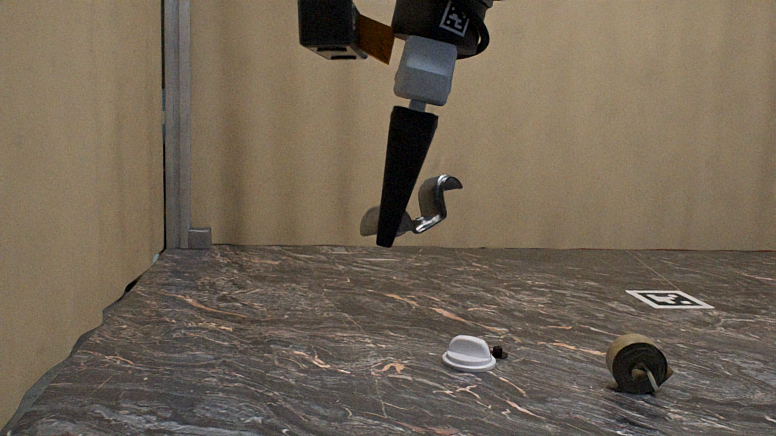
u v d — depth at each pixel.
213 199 1.308
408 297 0.997
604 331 0.876
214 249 1.269
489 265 1.234
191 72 1.257
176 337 0.784
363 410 0.614
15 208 0.588
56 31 0.663
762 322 0.947
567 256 1.346
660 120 1.414
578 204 1.417
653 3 1.368
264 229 1.325
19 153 0.593
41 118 0.634
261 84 1.281
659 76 1.397
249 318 0.866
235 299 0.948
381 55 0.416
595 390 0.683
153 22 1.138
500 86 1.353
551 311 0.956
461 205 1.373
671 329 0.897
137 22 0.999
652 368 0.677
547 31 1.352
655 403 0.657
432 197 0.477
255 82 1.278
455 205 1.372
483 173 1.376
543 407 0.637
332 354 0.751
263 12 1.261
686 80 1.412
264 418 0.590
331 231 1.355
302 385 0.664
